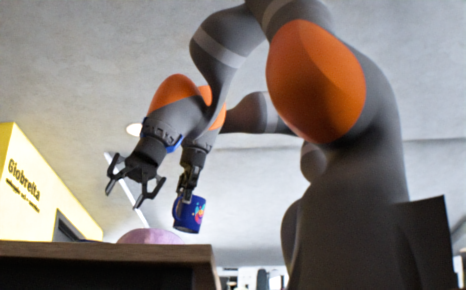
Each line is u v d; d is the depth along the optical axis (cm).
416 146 380.2
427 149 381.9
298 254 59.9
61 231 507.5
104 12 267.5
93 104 354.1
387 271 48.0
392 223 52.4
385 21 239.1
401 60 264.5
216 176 477.0
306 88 63.8
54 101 356.2
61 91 343.5
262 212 550.1
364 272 49.0
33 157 423.6
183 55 293.0
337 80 62.4
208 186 500.3
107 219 574.7
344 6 236.0
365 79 63.3
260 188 491.5
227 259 739.3
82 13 270.1
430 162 401.6
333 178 59.4
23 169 403.3
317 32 68.7
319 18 74.3
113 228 602.6
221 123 141.2
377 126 64.6
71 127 387.9
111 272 69.2
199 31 107.7
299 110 65.5
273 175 461.5
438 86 278.6
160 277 66.8
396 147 62.6
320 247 55.5
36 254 69.9
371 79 63.8
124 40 287.1
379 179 56.3
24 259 71.3
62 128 390.9
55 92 345.5
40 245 70.4
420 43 247.7
